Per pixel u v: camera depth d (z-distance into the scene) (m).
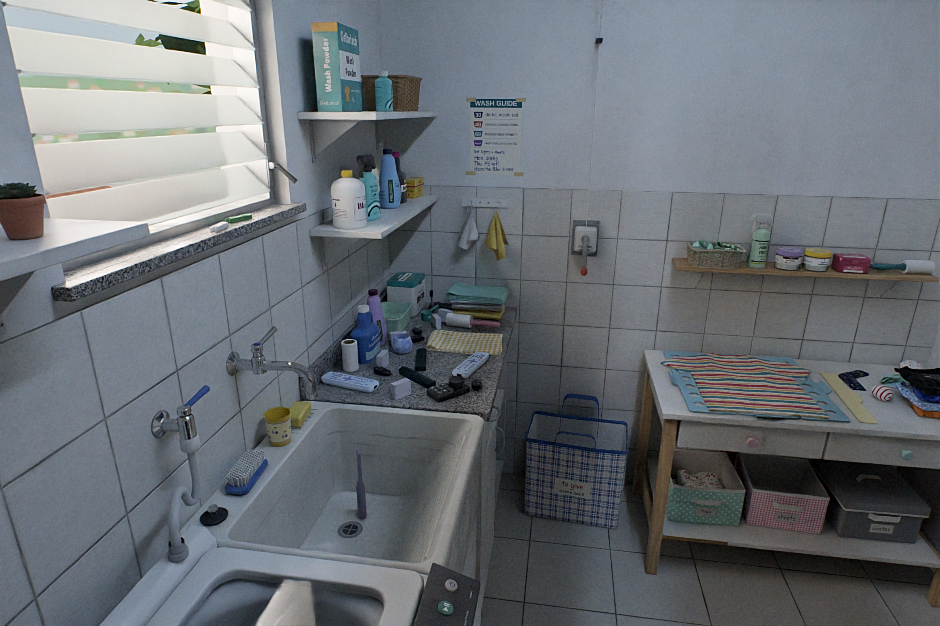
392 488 1.805
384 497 1.807
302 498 1.596
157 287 1.125
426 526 1.381
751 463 2.474
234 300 1.396
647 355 2.499
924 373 2.141
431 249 2.591
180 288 1.194
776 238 2.352
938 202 2.219
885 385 2.239
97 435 0.997
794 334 2.466
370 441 1.761
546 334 2.638
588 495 2.474
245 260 1.434
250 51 1.514
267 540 1.408
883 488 2.222
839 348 2.455
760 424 1.981
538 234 2.496
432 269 2.621
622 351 2.608
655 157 2.329
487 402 1.765
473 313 2.452
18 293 0.785
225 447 1.394
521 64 2.294
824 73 2.144
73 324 0.934
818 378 2.296
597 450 2.404
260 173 1.618
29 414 0.864
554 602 2.147
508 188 2.452
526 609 2.117
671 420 2.053
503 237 2.502
